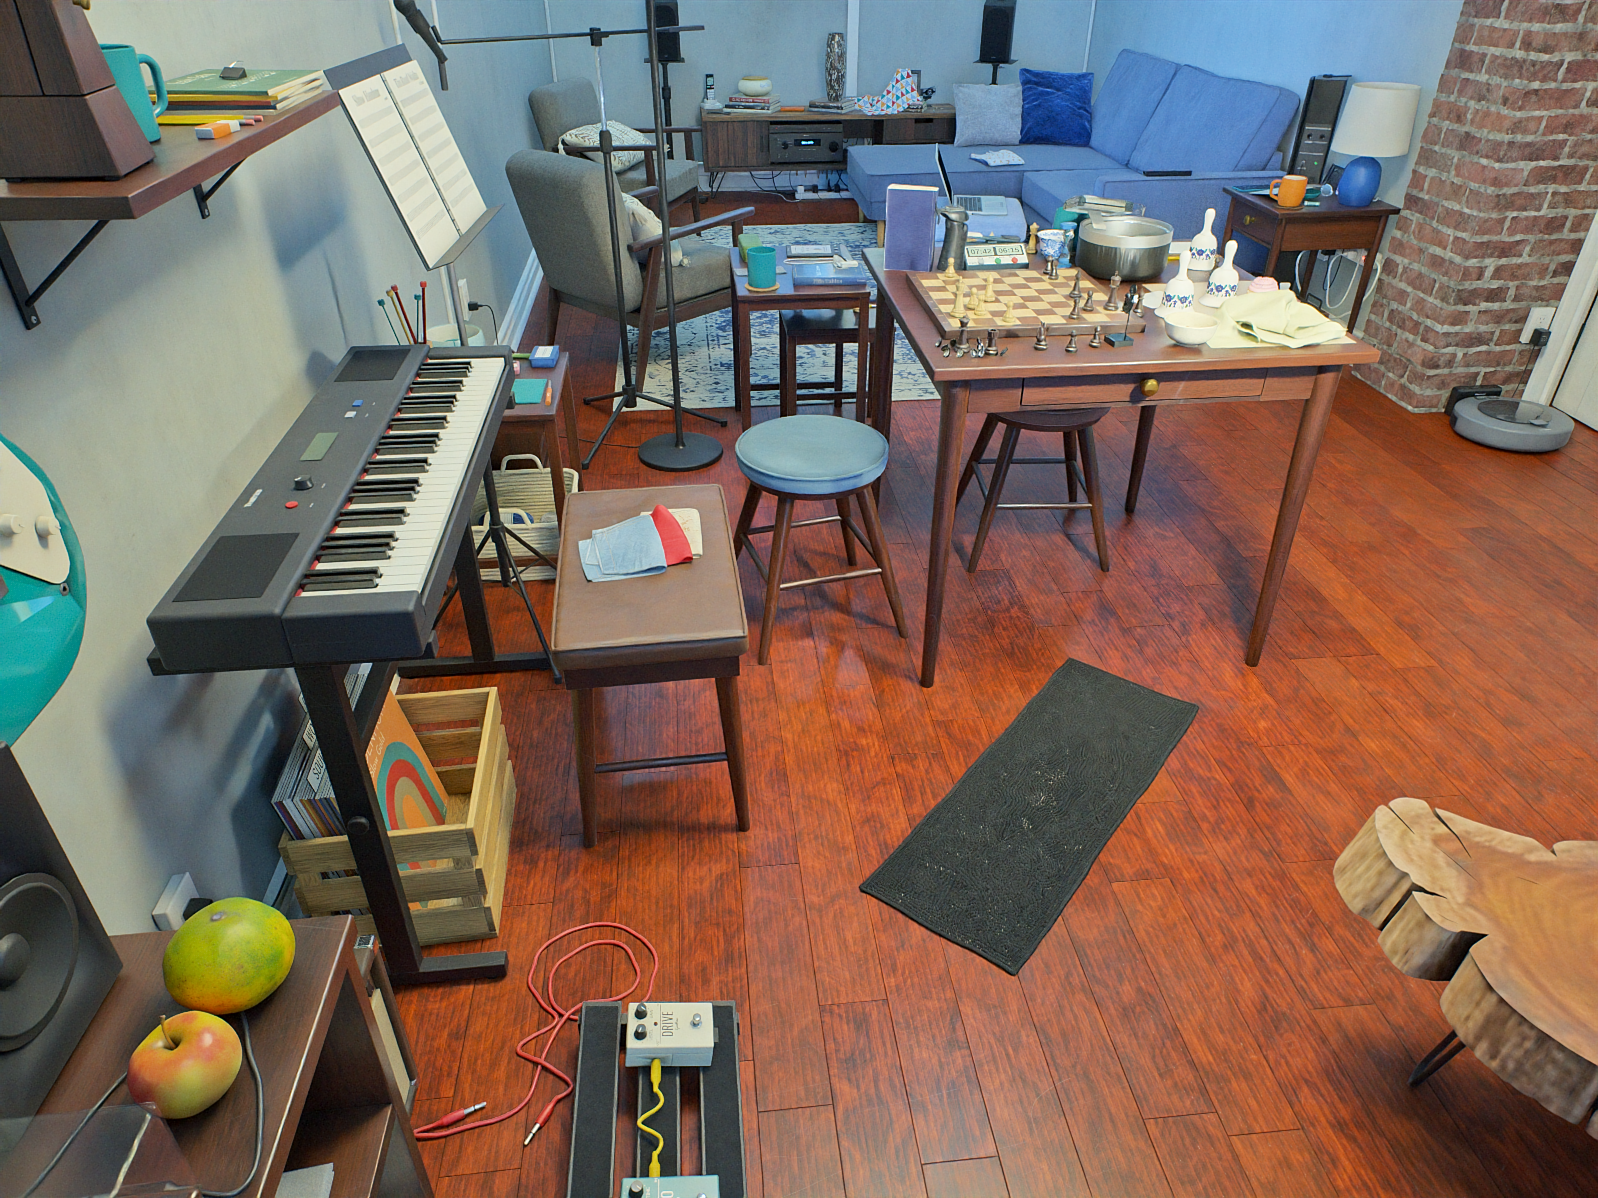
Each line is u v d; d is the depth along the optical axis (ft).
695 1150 4.778
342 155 7.508
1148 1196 4.618
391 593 4.224
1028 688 7.662
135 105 3.988
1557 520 9.842
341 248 7.357
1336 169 13.561
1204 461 10.918
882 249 8.535
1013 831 6.427
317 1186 2.765
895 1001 5.434
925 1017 5.356
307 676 4.412
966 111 18.746
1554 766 6.979
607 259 11.584
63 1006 2.298
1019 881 6.091
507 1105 4.958
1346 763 6.991
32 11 3.290
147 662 4.517
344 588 4.303
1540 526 9.744
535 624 7.669
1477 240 10.983
